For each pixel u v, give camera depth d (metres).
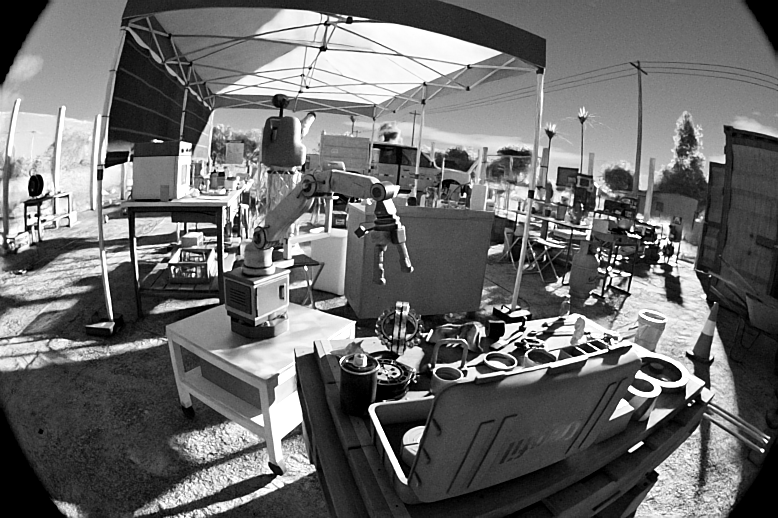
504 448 0.402
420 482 0.404
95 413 1.038
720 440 1.041
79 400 1.058
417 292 2.511
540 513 0.502
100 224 1.637
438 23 2.049
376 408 0.655
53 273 2.352
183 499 0.824
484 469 0.406
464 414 0.343
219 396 1.153
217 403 1.128
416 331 0.977
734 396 1.383
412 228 2.388
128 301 2.231
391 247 2.369
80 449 0.786
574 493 0.524
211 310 1.369
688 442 1.136
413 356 1.006
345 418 0.704
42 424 0.742
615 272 3.660
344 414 0.718
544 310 3.030
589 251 3.516
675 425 0.694
